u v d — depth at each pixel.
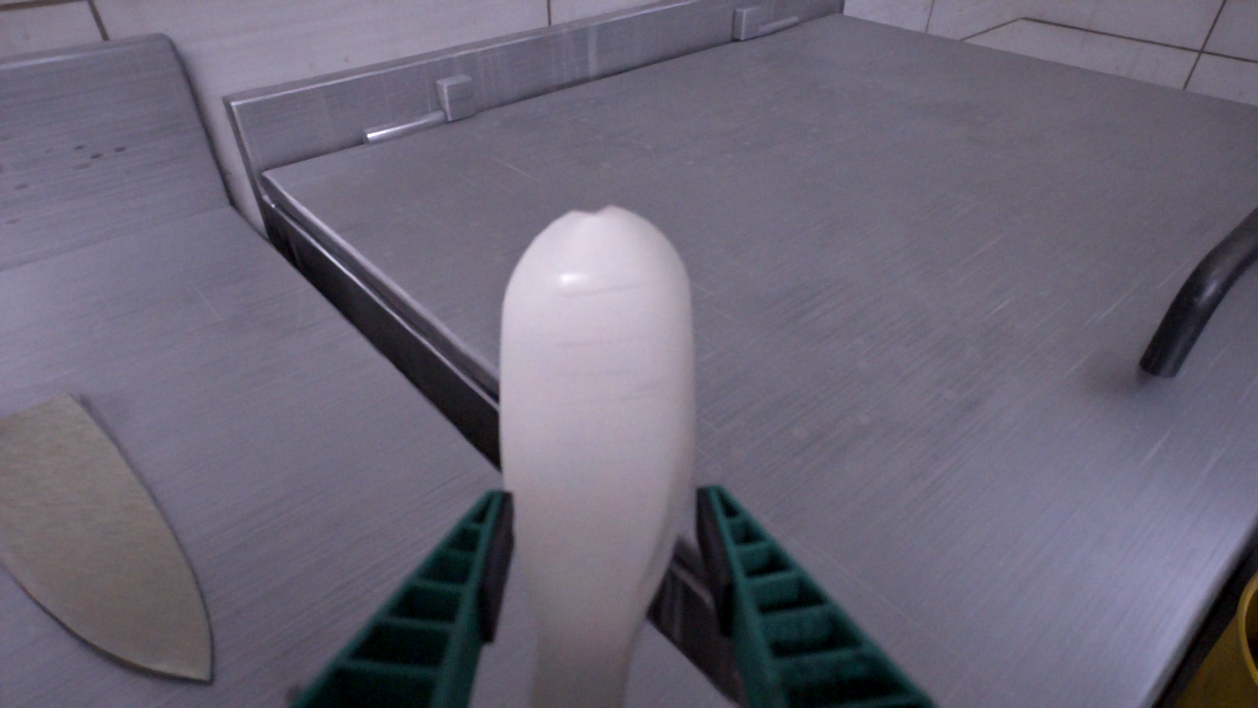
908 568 0.237
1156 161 0.484
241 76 0.467
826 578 0.234
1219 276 0.290
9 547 0.254
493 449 0.346
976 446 0.280
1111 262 0.385
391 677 0.096
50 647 0.235
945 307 0.353
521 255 0.391
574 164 0.483
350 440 0.307
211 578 0.254
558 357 0.171
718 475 0.268
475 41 0.560
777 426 0.288
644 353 0.168
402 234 0.409
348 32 0.497
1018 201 0.440
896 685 0.094
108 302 0.387
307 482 0.289
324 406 0.323
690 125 0.536
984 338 0.333
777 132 0.526
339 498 0.282
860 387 0.307
